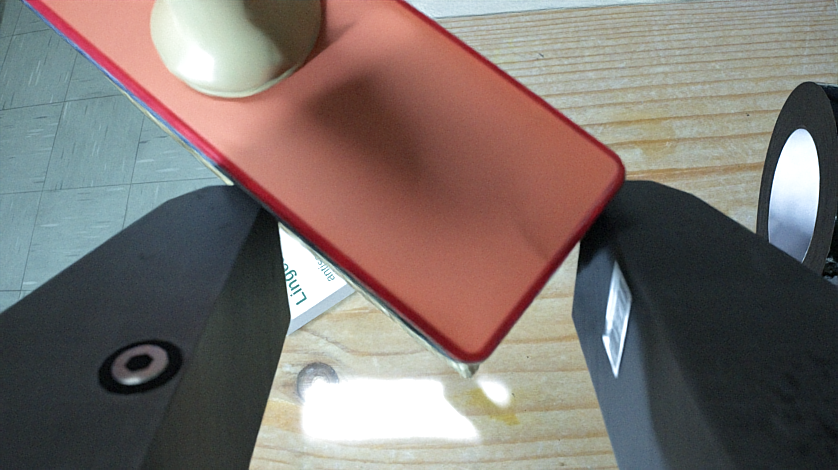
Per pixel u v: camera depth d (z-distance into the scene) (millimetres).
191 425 64
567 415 369
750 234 85
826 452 52
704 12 448
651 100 430
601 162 76
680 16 450
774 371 61
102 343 66
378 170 77
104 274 78
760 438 53
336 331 407
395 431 380
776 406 57
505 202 76
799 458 51
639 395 74
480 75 79
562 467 359
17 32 1597
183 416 61
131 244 85
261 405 91
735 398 58
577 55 451
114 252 83
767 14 440
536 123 77
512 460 365
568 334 385
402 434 379
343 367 398
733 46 435
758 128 412
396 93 79
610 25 455
